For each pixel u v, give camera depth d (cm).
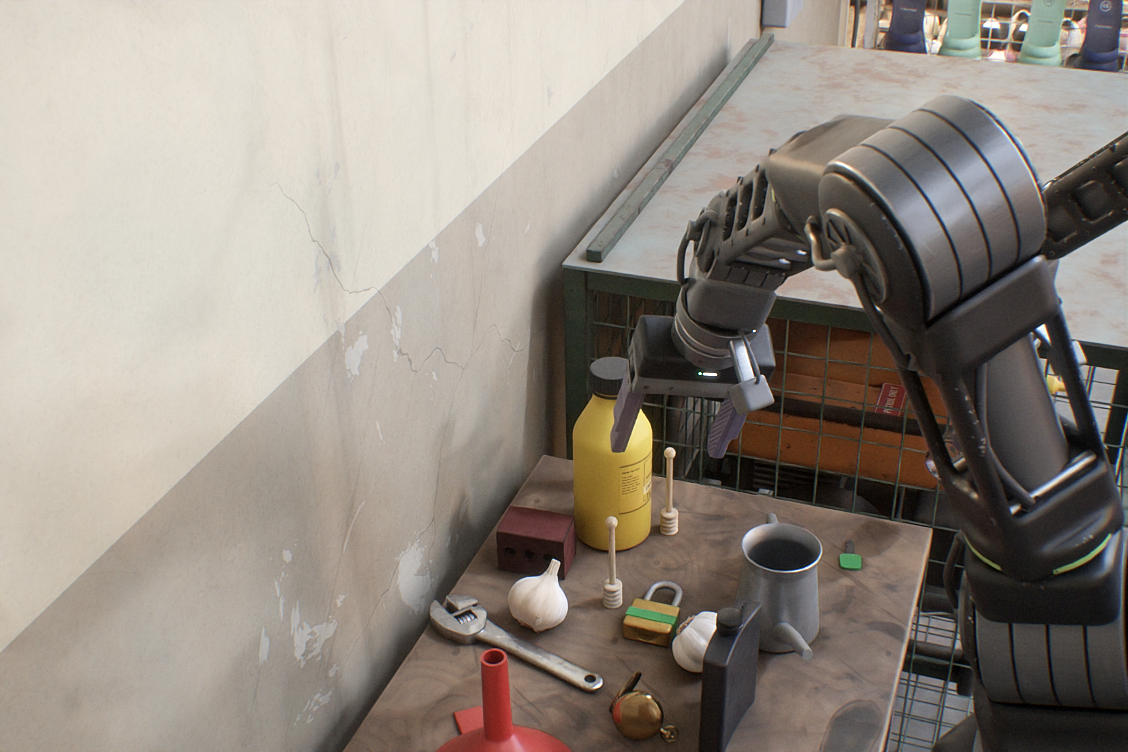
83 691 92.4
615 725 126.8
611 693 132.5
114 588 93.9
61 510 87.1
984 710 90.5
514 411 165.2
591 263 161.9
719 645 120.1
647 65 194.4
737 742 126.7
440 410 143.5
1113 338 144.7
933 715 225.7
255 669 114.7
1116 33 340.4
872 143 67.4
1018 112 204.7
